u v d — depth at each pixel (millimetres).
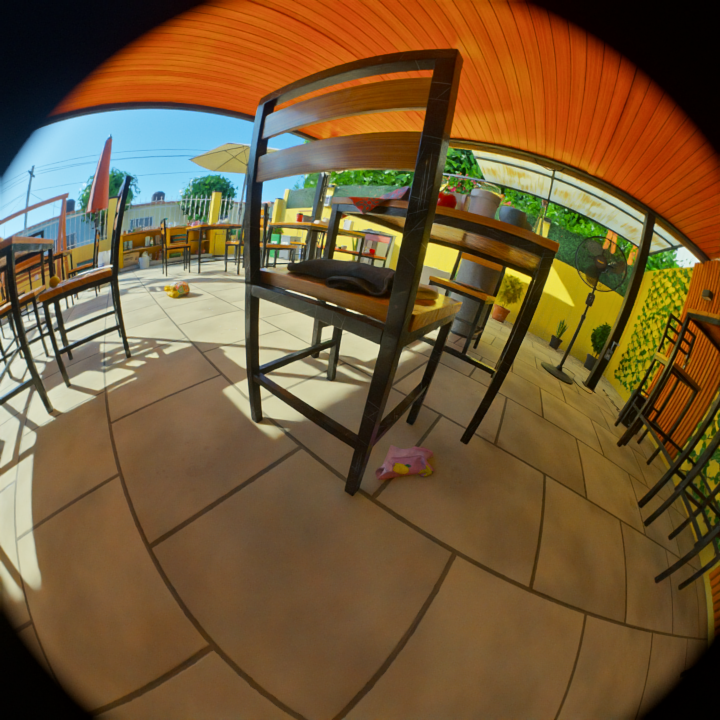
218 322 1277
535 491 671
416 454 718
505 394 1240
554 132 754
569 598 338
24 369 396
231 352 1015
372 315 379
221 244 4994
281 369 980
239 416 705
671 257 1853
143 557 280
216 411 696
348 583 388
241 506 472
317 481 585
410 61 92
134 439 499
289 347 1160
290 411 781
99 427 467
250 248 414
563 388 1641
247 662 202
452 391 1125
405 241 261
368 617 332
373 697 187
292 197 5407
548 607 330
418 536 505
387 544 478
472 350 1749
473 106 908
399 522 531
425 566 441
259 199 357
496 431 924
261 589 335
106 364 710
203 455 550
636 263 1146
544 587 381
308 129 1862
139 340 939
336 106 180
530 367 1828
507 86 491
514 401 1195
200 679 134
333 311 381
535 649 241
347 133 1974
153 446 510
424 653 271
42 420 333
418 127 1568
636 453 1039
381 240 3118
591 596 322
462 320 1780
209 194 8305
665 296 1325
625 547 439
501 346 2123
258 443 639
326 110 189
